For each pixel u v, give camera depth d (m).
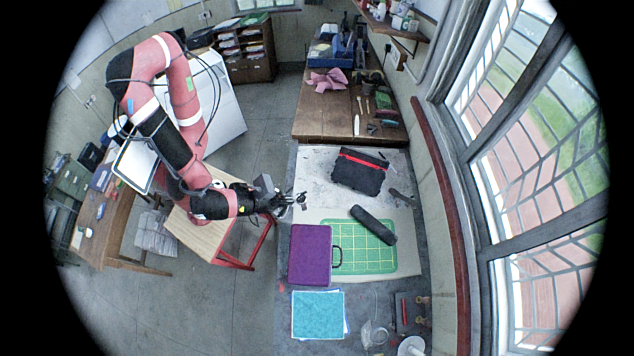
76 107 1.103
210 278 1.218
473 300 0.361
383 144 0.989
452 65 0.561
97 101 1.492
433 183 0.686
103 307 0.810
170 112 1.222
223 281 1.219
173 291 1.108
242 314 1.105
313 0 1.709
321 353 0.481
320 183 0.814
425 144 0.752
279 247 0.676
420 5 0.591
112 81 0.206
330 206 0.763
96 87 1.393
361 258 0.660
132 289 1.020
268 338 1.029
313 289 0.603
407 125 0.938
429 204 0.709
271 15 1.864
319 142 0.994
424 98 0.725
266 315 1.121
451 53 0.518
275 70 2.513
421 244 0.687
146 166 0.441
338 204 0.769
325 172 0.841
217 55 1.186
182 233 0.763
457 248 0.458
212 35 1.679
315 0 1.642
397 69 0.924
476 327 0.310
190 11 1.553
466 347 0.299
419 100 0.774
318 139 0.924
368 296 0.591
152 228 1.044
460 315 0.366
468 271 0.416
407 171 0.857
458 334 0.343
